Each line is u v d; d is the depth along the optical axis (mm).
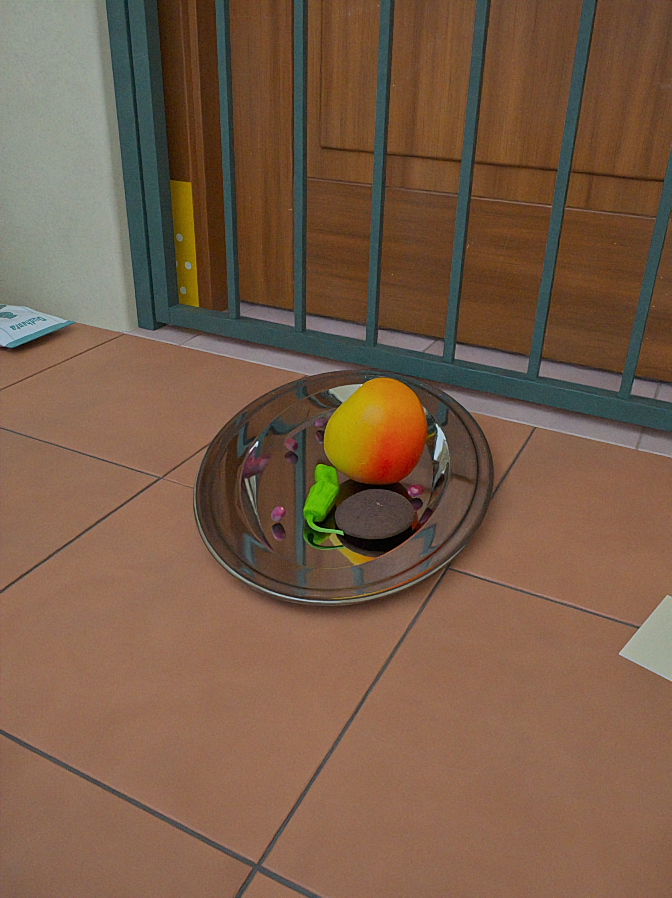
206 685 531
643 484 780
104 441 834
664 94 863
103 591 615
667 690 536
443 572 650
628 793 462
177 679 535
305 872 415
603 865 422
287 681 536
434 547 643
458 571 651
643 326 823
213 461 758
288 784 463
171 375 994
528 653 565
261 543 642
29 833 431
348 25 990
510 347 1068
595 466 810
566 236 973
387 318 1137
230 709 513
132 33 949
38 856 419
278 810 447
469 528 667
